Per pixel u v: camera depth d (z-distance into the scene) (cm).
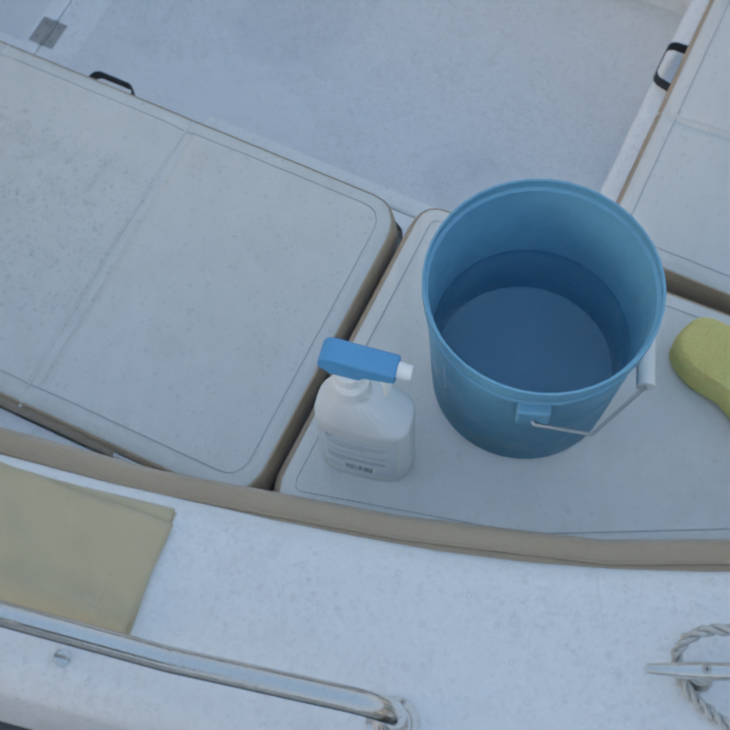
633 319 149.4
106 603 119.5
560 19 223.8
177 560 122.3
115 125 175.2
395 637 119.2
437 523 136.8
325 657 118.6
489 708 116.6
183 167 172.7
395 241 171.6
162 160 173.6
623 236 145.1
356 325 169.4
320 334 163.7
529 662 118.1
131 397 160.5
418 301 165.1
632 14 224.1
